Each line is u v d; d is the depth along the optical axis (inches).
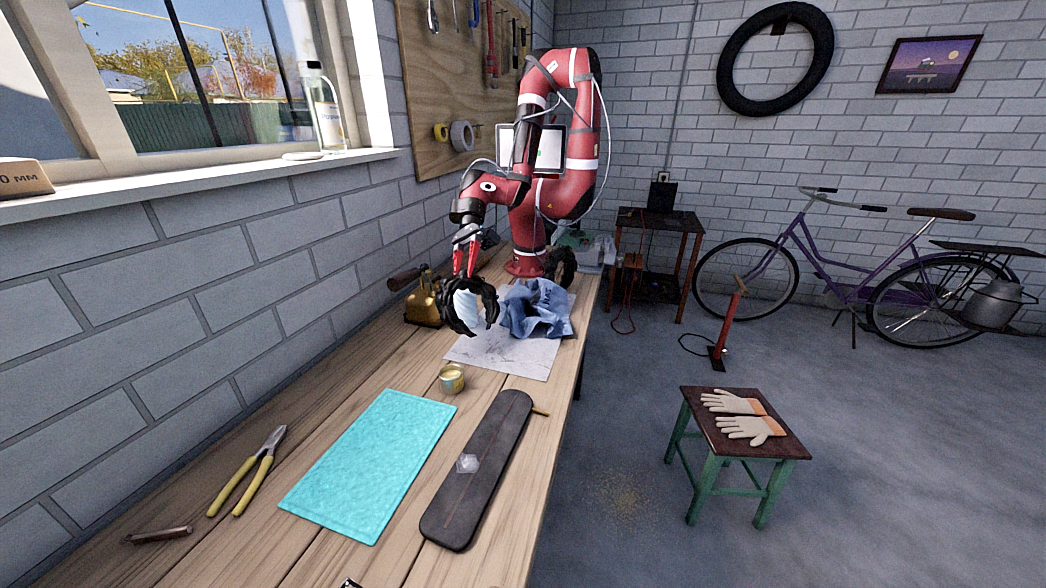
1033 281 94.47
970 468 61.87
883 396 77.66
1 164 16.57
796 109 94.62
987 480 59.84
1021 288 73.34
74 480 20.08
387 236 43.88
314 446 26.32
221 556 19.76
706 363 87.82
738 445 45.82
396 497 22.67
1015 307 74.20
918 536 51.85
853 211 100.32
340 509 21.97
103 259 19.95
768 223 108.36
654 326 103.12
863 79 88.05
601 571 47.78
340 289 37.58
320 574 19.00
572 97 110.46
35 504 18.78
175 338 23.82
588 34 102.06
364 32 37.72
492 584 18.62
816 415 72.70
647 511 55.02
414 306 39.98
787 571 47.83
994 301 75.39
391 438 26.79
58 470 19.42
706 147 104.90
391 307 45.26
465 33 53.92
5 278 16.83
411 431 27.39
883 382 81.73
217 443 26.53
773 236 109.47
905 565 48.51
